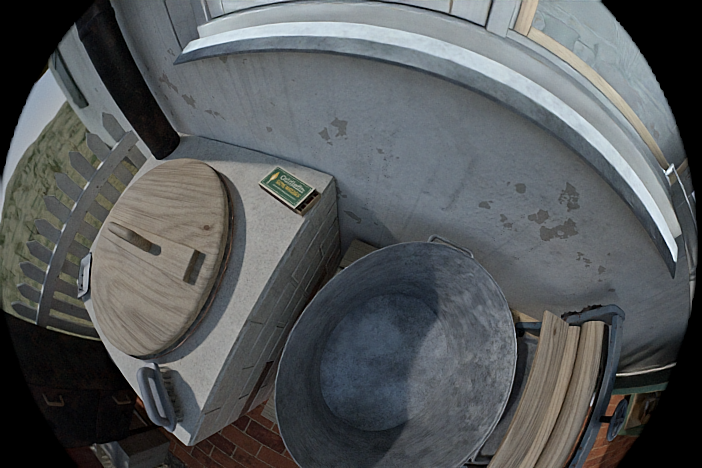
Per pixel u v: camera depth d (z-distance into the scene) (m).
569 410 0.199
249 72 0.276
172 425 0.212
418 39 0.167
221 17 0.211
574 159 0.162
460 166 0.285
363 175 0.407
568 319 0.338
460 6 0.130
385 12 0.155
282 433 0.245
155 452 0.557
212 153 0.487
